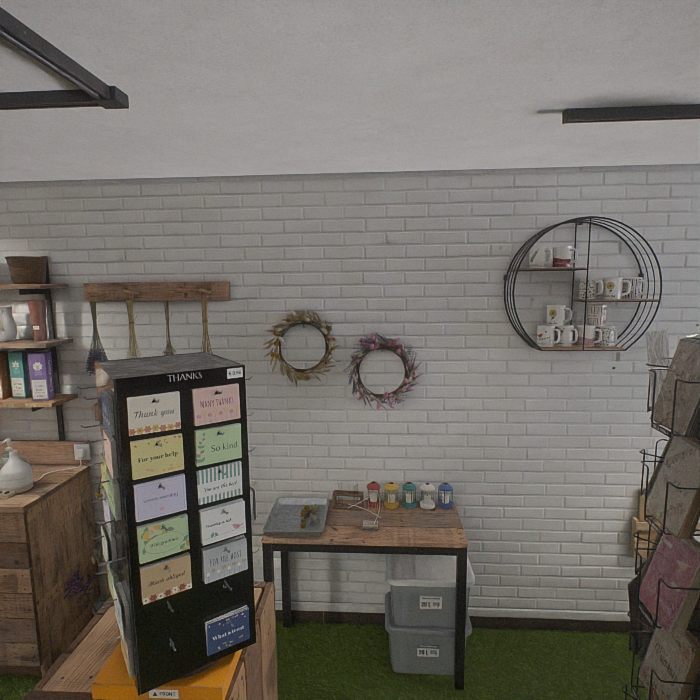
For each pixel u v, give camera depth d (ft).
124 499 2.362
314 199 7.687
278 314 7.979
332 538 7.011
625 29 3.360
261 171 7.443
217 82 4.160
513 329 7.767
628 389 7.781
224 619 2.696
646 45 3.592
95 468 8.570
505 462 8.080
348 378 8.055
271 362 7.818
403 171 7.546
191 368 2.554
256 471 8.387
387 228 7.676
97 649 3.062
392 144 6.077
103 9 3.045
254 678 3.184
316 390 8.119
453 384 7.957
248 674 3.038
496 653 7.871
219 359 2.854
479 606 8.471
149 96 4.450
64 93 4.282
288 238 7.796
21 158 6.536
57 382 8.322
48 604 7.467
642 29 3.363
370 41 3.486
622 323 7.648
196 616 2.637
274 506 7.788
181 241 7.919
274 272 7.895
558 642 8.117
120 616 2.490
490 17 3.188
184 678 2.704
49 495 7.451
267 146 6.102
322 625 8.627
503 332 7.785
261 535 8.559
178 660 2.606
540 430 7.967
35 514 7.191
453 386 7.969
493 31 3.367
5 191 7.988
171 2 2.978
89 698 2.704
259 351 8.088
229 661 2.823
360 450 8.211
